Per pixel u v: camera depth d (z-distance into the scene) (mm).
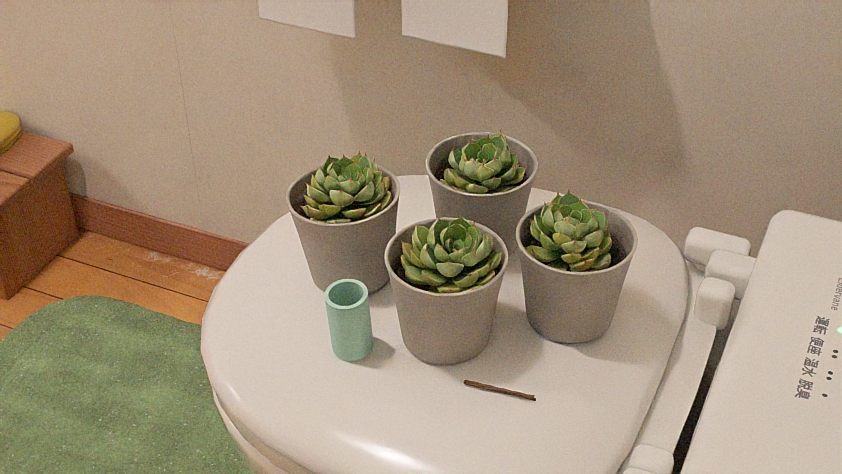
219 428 1426
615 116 1268
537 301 896
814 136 1185
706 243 1003
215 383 903
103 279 1660
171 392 1474
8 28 1577
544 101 1294
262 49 1417
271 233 1035
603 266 876
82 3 1495
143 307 1598
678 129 1245
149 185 1643
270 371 900
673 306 957
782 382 837
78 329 1564
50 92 1617
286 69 1419
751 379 840
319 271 946
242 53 1433
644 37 1200
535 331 927
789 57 1148
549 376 889
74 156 1674
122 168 1646
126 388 1480
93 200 1704
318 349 914
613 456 837
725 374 847
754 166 1233
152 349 1535
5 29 1581
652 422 884
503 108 1322
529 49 1264
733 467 777
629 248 897
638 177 1301
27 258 1640
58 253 1703
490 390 878
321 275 949
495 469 823
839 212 1223
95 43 1527
